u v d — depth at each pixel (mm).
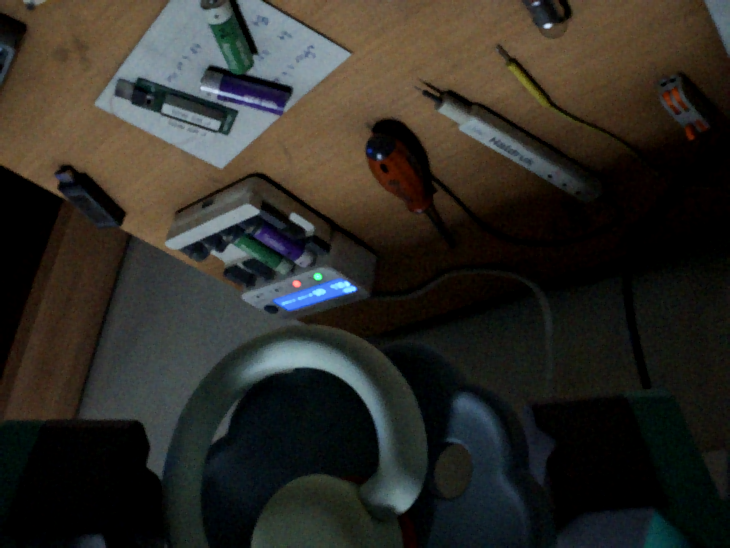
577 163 495
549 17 377
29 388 1211
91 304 1324
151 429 1046
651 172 491
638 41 400
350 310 715
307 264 586
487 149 497
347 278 592
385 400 75
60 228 1341
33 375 1221
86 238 1349
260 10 419
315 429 86
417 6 405
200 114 486
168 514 85
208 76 458
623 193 514
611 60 415
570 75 430
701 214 519
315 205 579
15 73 490
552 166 483
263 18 424
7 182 1801
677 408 77
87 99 506
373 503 72
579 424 76
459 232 583
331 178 547
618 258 608
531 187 524
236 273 636
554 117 462
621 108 446
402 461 72
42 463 74
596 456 73
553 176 491
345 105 480
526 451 71
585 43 408
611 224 544
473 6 399
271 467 88
